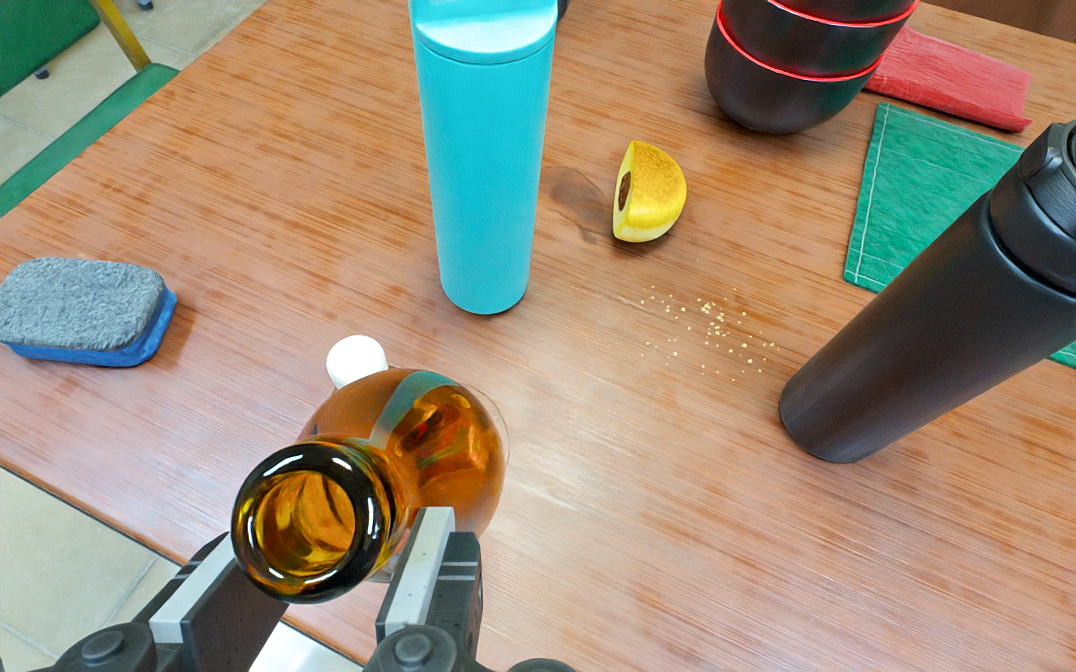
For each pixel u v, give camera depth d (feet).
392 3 2.182
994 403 1.445
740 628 1.162
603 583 1.192
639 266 1.610
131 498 1.233
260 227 1.616
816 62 1.549
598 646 1.134
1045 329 0.810
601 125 1.894
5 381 1.352
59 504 3.531
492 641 1.129
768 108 1.696
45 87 5.387
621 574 1.202
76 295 1.350
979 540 1.272
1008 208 0.778
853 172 1.839
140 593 3.308
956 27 2.279
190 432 1.311
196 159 1.734
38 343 1.293
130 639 0.283
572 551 1.221
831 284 1.609
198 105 1.852
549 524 1.246
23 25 2.765
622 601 1.176
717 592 1.194
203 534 1.203
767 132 1.832
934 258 0.912
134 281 1.385
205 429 1.317
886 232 1.698
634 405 1.397
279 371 1.398
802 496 1.303
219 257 1.558
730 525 1.263
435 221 1.285
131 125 1.793
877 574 1.226
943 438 1.391
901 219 1.727
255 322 1.463
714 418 1.389
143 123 1.800
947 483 1.335
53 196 1.637
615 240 1.652
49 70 5.508
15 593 3.278
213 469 1.272
